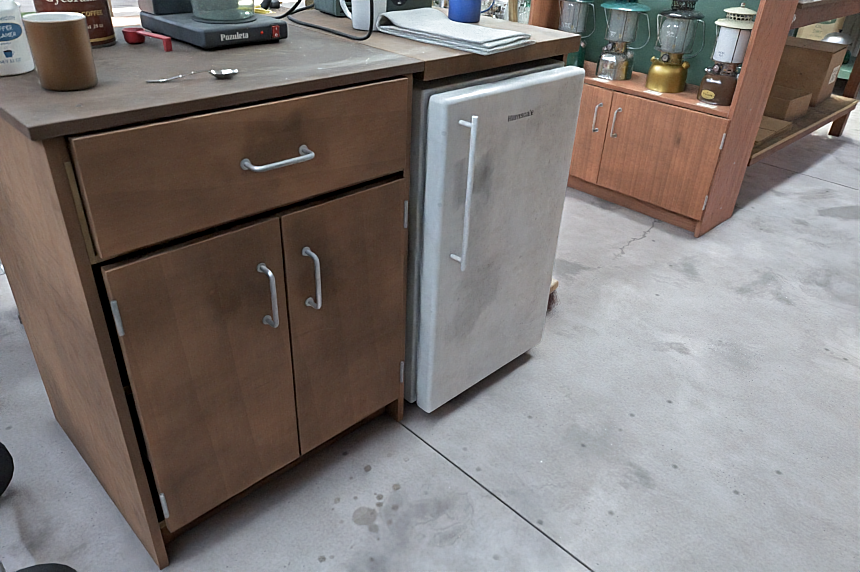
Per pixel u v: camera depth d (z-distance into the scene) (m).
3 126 0.949
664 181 2.687
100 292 1.325
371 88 1.146
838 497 1.521
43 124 0.806
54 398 1.515
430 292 1.460
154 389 1.074
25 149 0.901
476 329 1.636
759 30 2.280
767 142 3.069
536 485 1.510
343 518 1.406
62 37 0.894
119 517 1.381
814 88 3.639
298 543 1.347
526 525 1.412
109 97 0.917
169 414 1.116
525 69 1.465
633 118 2.691
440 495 1.472
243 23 1.240
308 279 1.220
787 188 3.229
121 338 0.997
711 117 2.462
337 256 1.250
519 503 1.463
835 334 2.116
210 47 1.196
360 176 1.211
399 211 1.324
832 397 1.837
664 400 1.792
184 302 1.048
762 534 1.420
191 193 0.981
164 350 1.057
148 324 1.017
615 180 2.851
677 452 1.623
